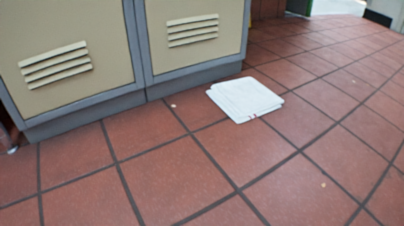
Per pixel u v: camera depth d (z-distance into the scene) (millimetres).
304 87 577
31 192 325
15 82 327
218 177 360
